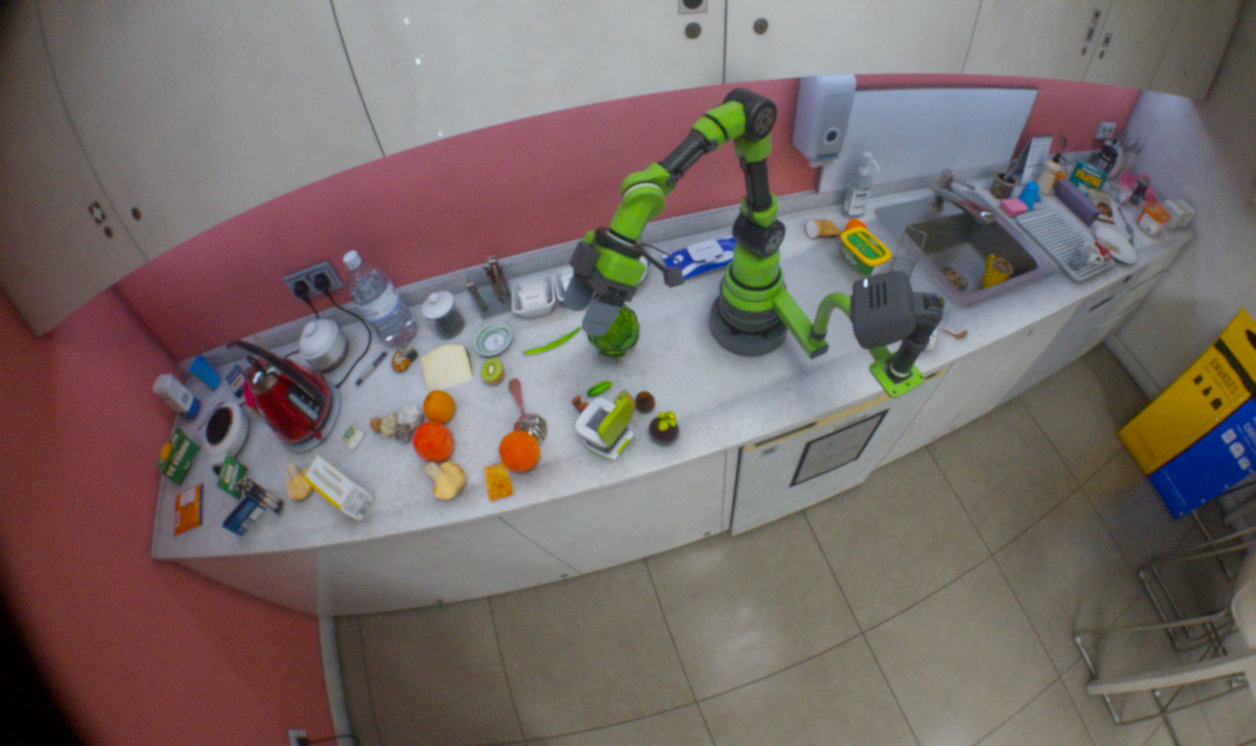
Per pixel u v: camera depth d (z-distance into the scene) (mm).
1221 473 1199
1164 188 1629
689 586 1397
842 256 1228
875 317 483
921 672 1176
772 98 1059
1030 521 1530
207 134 340
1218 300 1447
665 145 1049
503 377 931
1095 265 1271
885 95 1146
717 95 1003
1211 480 1247
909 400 1119
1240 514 1268
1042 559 1415
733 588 1399
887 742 1013
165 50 230
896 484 1669
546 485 779
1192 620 718
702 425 885
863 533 1538
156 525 478
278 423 674
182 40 241
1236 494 1342
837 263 1213
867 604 1357
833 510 1600
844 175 1310
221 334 802
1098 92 1479
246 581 671
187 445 620
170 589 431
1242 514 1255
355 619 1115
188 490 555
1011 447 1764
